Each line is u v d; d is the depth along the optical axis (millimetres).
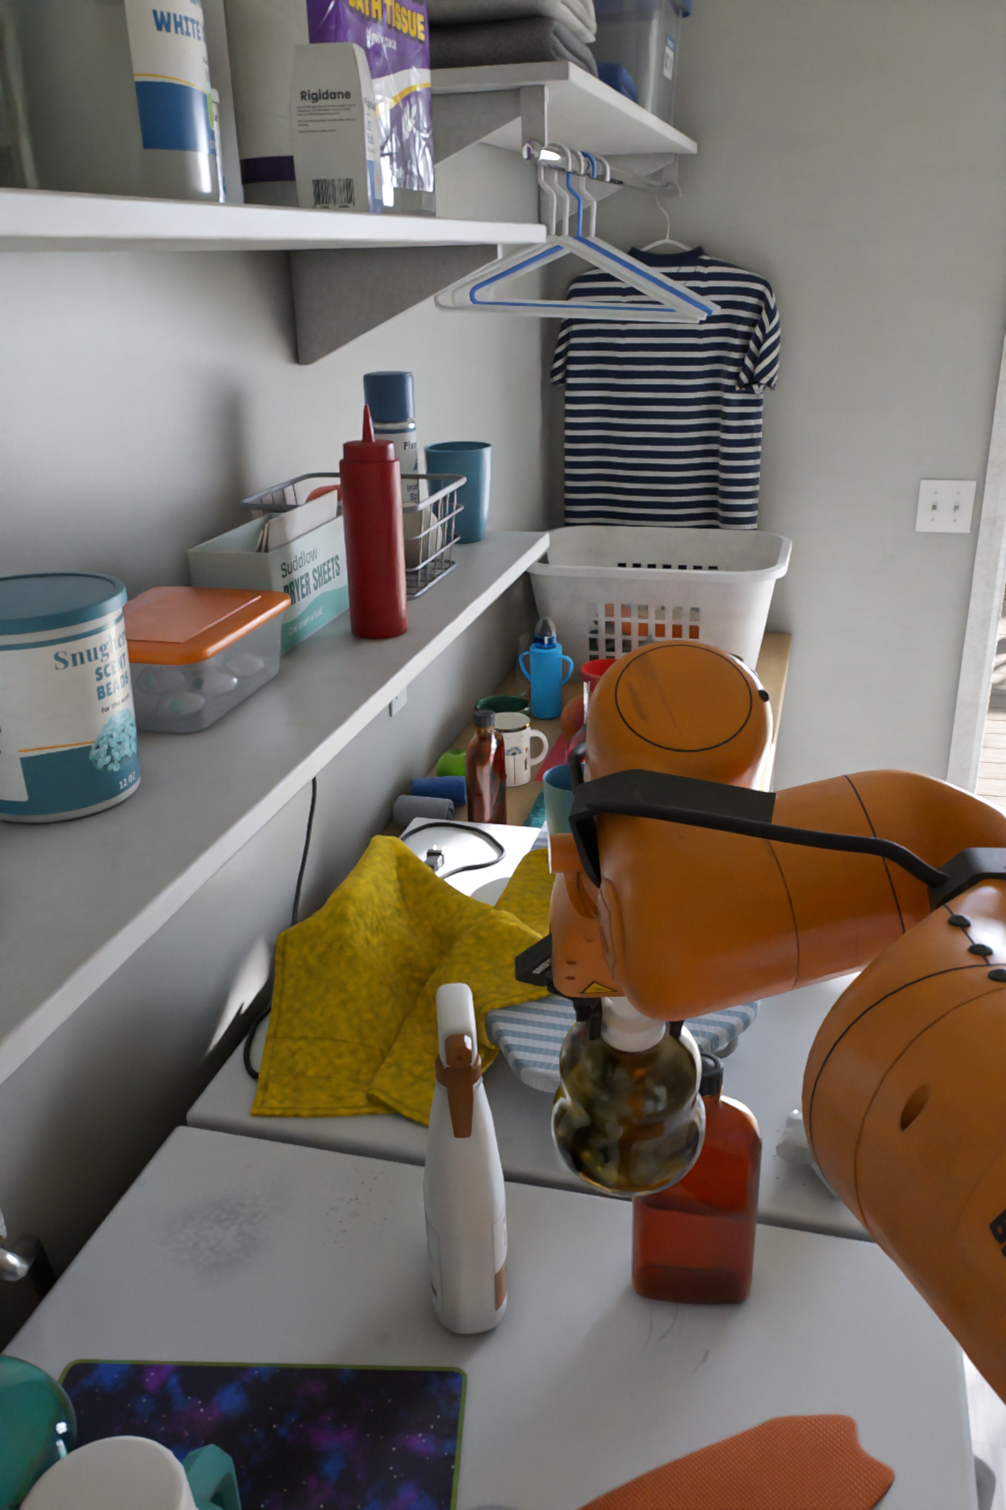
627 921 433
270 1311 938
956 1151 255
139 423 1155
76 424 1060
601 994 656
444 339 2007
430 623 1172
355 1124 1138
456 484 1318
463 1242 869
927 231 2436
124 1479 490
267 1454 823
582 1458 817
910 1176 267
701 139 2477
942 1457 811
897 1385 863
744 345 2544
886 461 2625
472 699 2342
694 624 2377
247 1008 1485
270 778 830
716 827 407
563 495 2839
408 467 1438
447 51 1479
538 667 2285
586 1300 940
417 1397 861
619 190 2554
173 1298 952
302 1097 1169
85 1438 837
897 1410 845
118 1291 960
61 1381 881
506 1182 1063
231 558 1056
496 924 1257
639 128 1934
